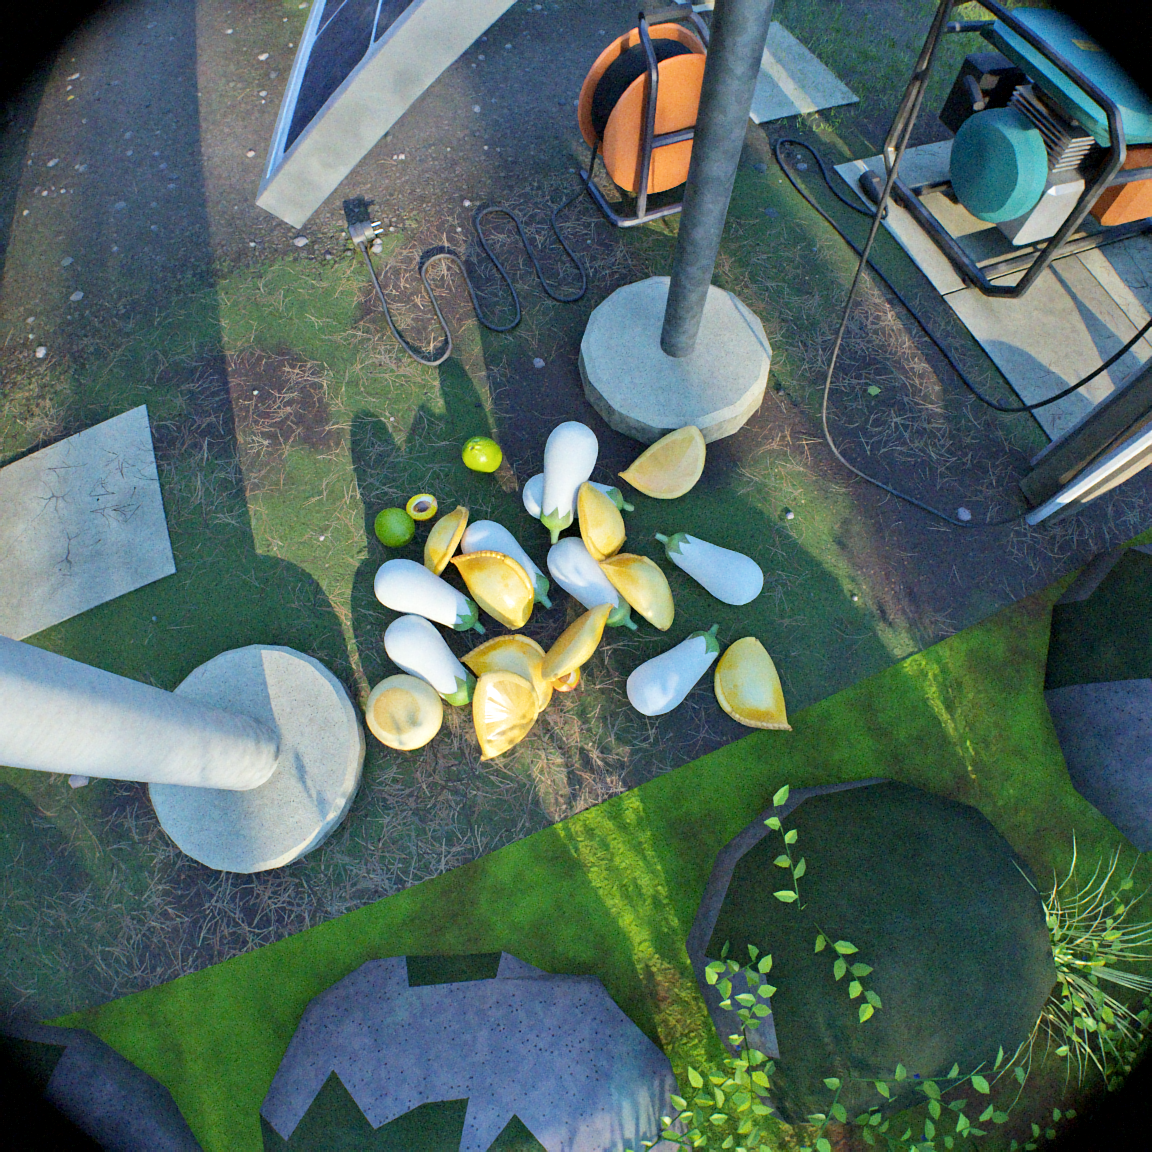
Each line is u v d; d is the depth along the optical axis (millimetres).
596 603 945
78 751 507
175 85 1484
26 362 1176
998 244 1250
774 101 1399
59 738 480
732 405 1045
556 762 917
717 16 585
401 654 899
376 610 996
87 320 1208
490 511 1052
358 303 1202
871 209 1277
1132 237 1286
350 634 983
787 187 1304
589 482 1007
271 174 406
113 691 550
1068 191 1055
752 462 1079
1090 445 892
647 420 1045
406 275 1224
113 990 806
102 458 1087
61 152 1413
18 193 1368
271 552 1029
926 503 1051
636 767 914
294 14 1581
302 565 1021
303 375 1145
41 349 1180
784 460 1080
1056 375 1136
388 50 329
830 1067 640
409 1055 711
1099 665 870
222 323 1193
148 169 1364
